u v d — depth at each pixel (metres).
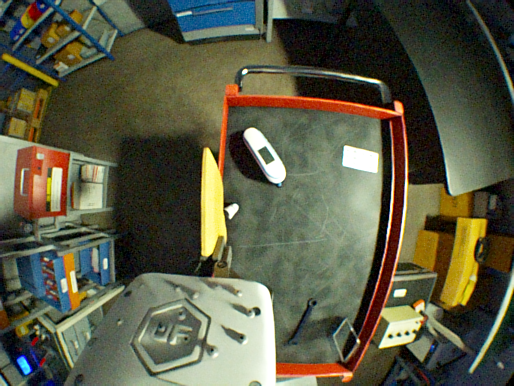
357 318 0.299
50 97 1.744
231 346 0.055
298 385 0.337
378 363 0.884
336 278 0.316
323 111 0.325
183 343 0.057
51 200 0.794
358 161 0.309
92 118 1.490
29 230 0.703
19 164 0.691
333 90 1.040
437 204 0.845
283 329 0.336
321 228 0.326
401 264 0.864
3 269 0.689
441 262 0.628
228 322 0.066
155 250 1.310
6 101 2.018
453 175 0.301
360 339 0.284
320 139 0.327
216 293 0.084
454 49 0.252
